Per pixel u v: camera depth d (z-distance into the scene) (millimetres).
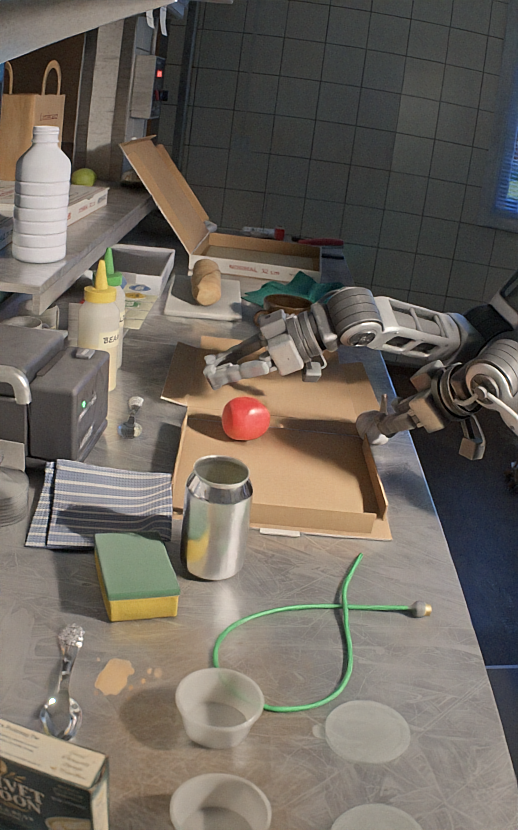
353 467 973
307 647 647
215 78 3321
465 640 672
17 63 3302
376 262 3672
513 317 1142
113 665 596
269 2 3149
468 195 3502
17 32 748
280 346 980
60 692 546
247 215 3603
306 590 726
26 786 390
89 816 390
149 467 918
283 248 2144
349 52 3238
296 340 988
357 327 966
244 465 713
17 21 742
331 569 764
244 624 668
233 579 730
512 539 2533
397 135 3399
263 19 3188
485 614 2120
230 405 984
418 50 3212
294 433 1047
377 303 1016
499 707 1410
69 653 597
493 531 2573
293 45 3238
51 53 3281
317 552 790
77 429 843
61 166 1075
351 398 1192
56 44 3261
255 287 1769
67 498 814
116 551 691
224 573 714
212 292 1505
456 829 461
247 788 491
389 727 561
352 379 1263
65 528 761
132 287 1472
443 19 3134
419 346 1088
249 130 3425
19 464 860
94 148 2066
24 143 1703
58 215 1107
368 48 3225
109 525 779
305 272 1833
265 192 3552
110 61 1955
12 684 555
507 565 2376
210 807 471
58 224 1114
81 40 3253
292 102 3358
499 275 3664
